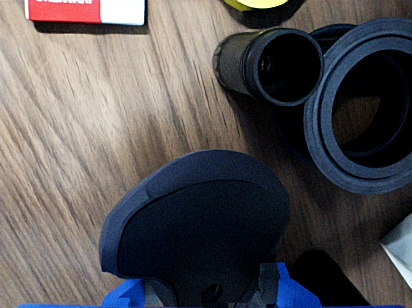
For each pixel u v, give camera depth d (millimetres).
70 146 211
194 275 184
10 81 196
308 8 211
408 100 206
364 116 236
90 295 240
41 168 212
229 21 206
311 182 243
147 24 199
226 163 187
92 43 197
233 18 206
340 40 169
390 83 219
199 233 175
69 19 182
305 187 243
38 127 205
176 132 219
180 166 167
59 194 218
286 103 140
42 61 196
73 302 240
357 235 261
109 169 218
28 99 200
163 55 205
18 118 202
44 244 225
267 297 199
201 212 171
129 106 210
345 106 232
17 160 208
